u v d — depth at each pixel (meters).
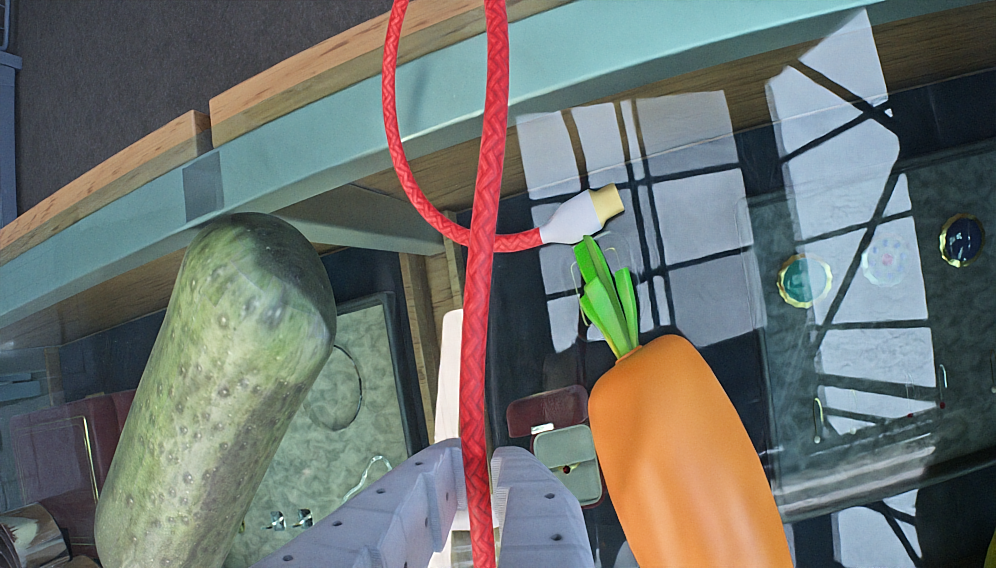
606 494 0.464
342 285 0.531
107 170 0.262
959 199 0.377
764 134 0.429
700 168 0.444
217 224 0.174
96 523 0.184
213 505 0.182
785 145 0.424
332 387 0.526
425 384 0.486
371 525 0.085
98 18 1.509
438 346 0.528
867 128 0.405
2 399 1.442
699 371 0.147
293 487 0.539
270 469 0.547
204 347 0.163
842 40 0.282
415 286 0.497
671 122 0.387
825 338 0.409
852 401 0.403
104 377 0.629
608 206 0.173
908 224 0.390
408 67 0.211
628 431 0.144
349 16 1.251
